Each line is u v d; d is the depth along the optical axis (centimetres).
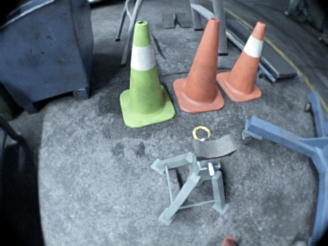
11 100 77.8
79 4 61.6
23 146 72.8
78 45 65.4
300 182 67.7
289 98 103.6
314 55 165.0
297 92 108.9
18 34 45.3
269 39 161.3
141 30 55.9
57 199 60.0
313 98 83.2
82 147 76.4
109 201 63.0
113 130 82.8
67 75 75.8
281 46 155.6
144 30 56.3
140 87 74.1
